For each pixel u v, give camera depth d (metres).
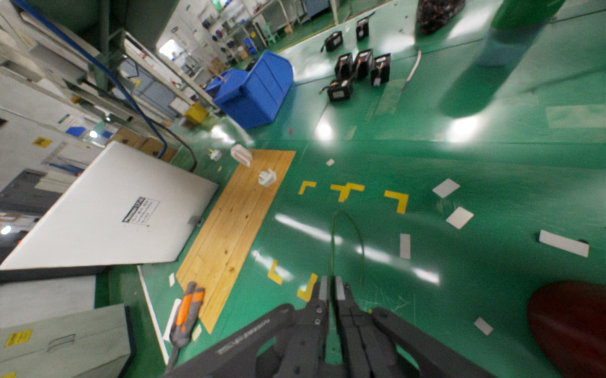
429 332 0.154
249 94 0.419
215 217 0.417
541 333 0.116
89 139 2.627
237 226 0.359
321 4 3.426
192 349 0.268
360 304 0.192
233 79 0.536
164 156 0.877
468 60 0.283
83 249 0.268
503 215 0.168
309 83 0.533
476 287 0.153
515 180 0.176
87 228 0.268
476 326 0.142
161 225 0.369
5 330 1.112
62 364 1.071
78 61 0.326
